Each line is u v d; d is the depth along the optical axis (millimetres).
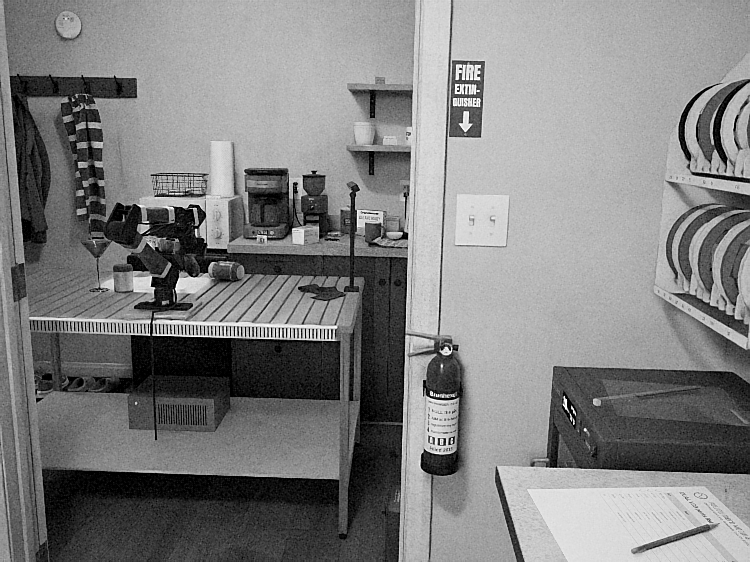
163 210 2371
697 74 1479
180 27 3651
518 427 1651
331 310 2527
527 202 1544
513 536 956
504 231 1553
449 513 1701
